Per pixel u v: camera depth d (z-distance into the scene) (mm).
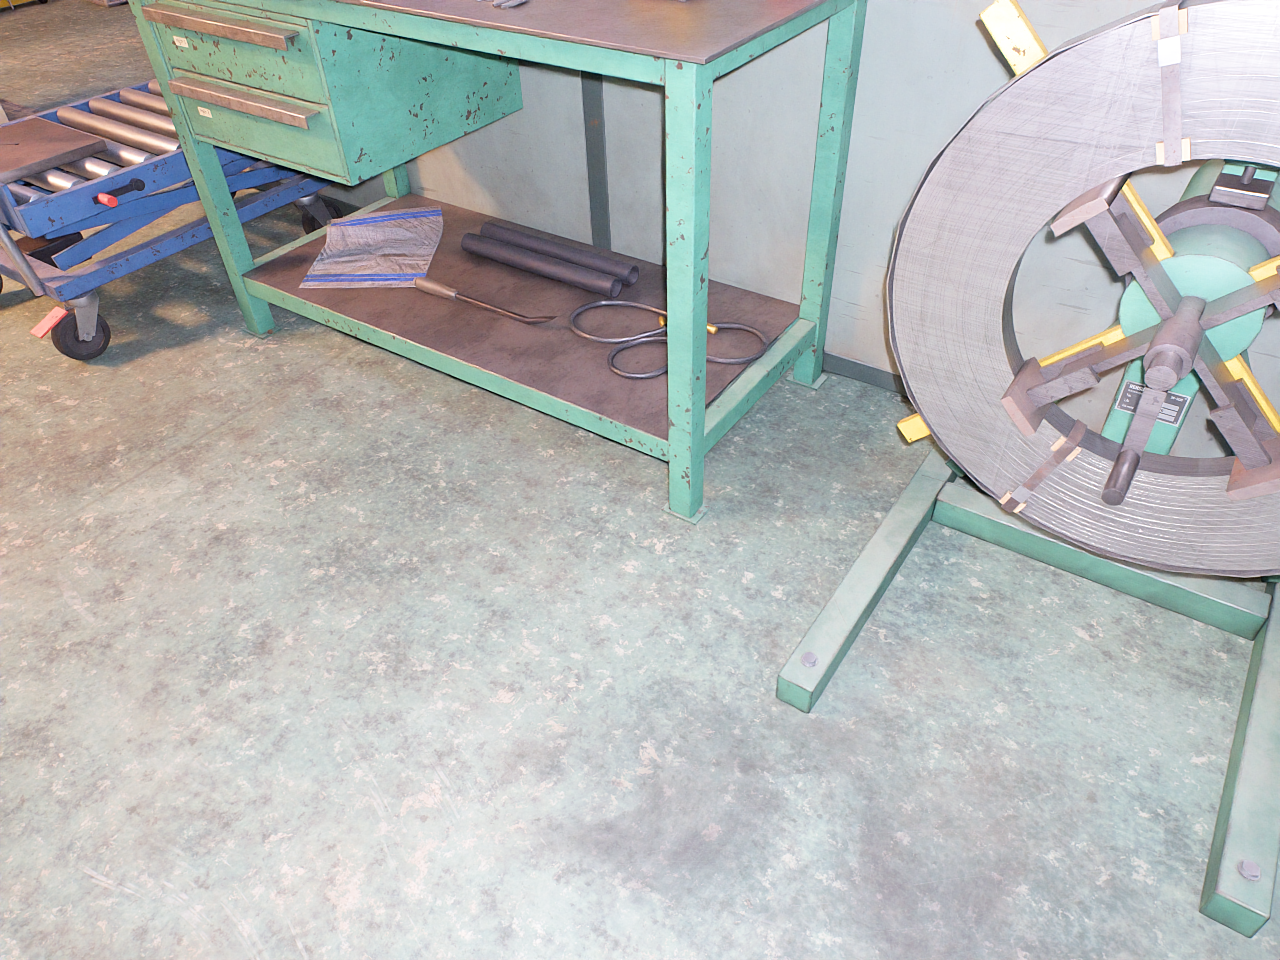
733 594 1591
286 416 2034
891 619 1539
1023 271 1702
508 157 2276
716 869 1216
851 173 1786
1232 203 1093
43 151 2138
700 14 1310
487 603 1590
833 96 1663
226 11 1681
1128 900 1174
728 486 1812
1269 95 890
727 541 1693
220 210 2088
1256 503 1117
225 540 1730
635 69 1259
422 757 1358
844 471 1839
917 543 1676
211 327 2341
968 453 1310
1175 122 937
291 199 2538
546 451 1914
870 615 1547
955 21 1533
